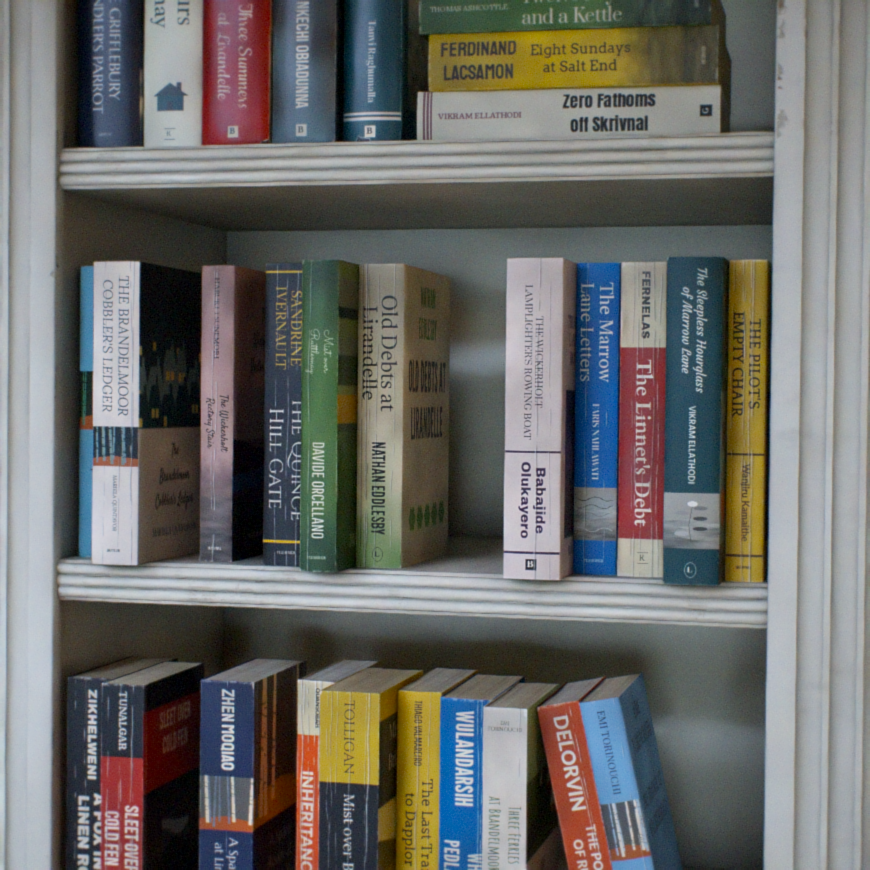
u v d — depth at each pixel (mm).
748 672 1448
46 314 1232
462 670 1297
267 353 1212
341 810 1176
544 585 1159
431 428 1276
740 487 1139
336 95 1210
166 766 1249
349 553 1201
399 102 1211
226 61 1220
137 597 1227
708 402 1115
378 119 1211
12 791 1249
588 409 1174
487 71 1172
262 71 1217
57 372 1236
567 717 1172
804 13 1108
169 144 1235
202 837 1236
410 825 1202
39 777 1240
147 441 1223
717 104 1145
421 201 1290
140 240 1373
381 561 1204
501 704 1172
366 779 1172
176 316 1268
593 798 1168
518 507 1145
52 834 1241
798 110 1110
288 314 1207
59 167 1235
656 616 1143
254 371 1275
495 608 1167
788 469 1115
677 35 1145
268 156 1200
